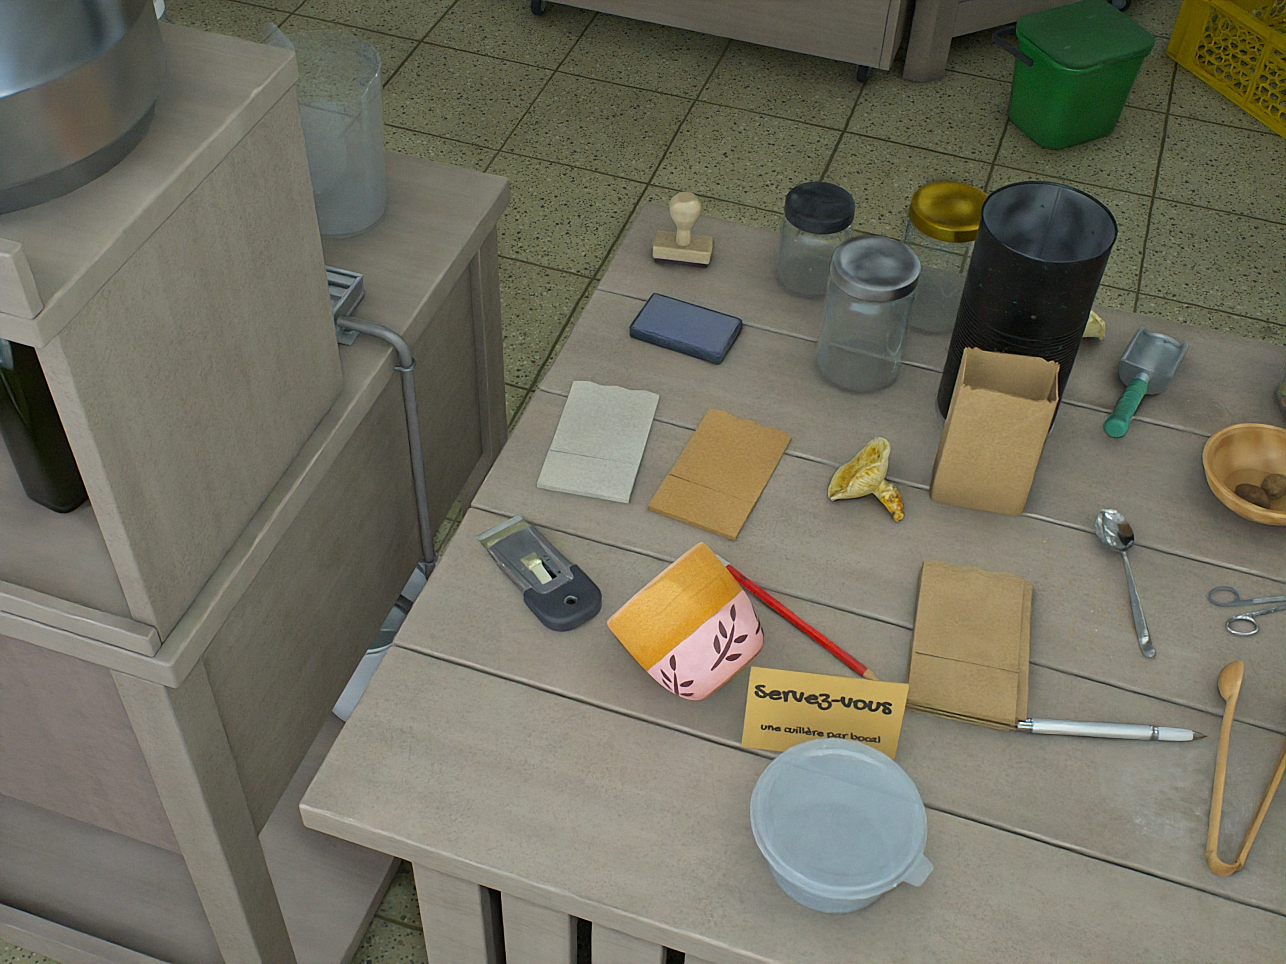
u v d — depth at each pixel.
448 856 0.954
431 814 0.972
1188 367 1.300
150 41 0.889
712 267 1.375
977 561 1.138
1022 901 0.943
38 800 1.317
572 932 1.063
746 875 0.949
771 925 0.926
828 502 1.175
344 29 3.087
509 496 1.169
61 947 1.575
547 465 1.188
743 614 0.999
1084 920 0.936
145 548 0.977
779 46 2.939
